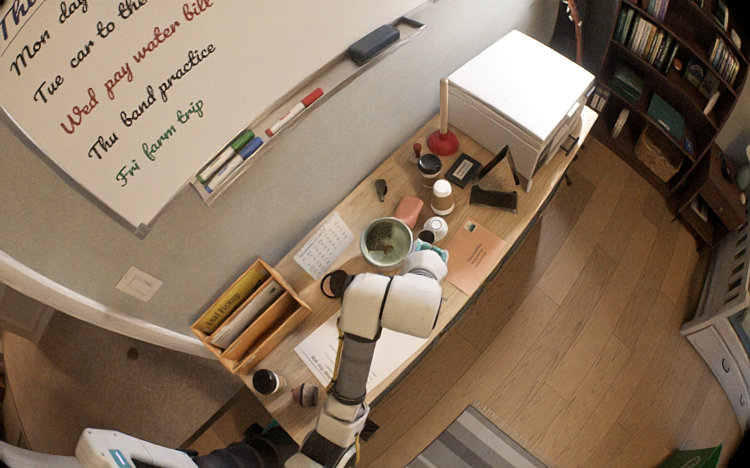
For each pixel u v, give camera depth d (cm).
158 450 51.0
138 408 163.6
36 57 22.0
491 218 95.4
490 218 95.5
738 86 62.8
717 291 104.6
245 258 90.2
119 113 40.1
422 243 70.5
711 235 128.3
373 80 82.6
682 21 85.6
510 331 155.1
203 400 162.6
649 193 167.8
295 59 60.2
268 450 89.0
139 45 35.7
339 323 50.8
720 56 64.3
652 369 126.8
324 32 60.2
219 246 79.5
